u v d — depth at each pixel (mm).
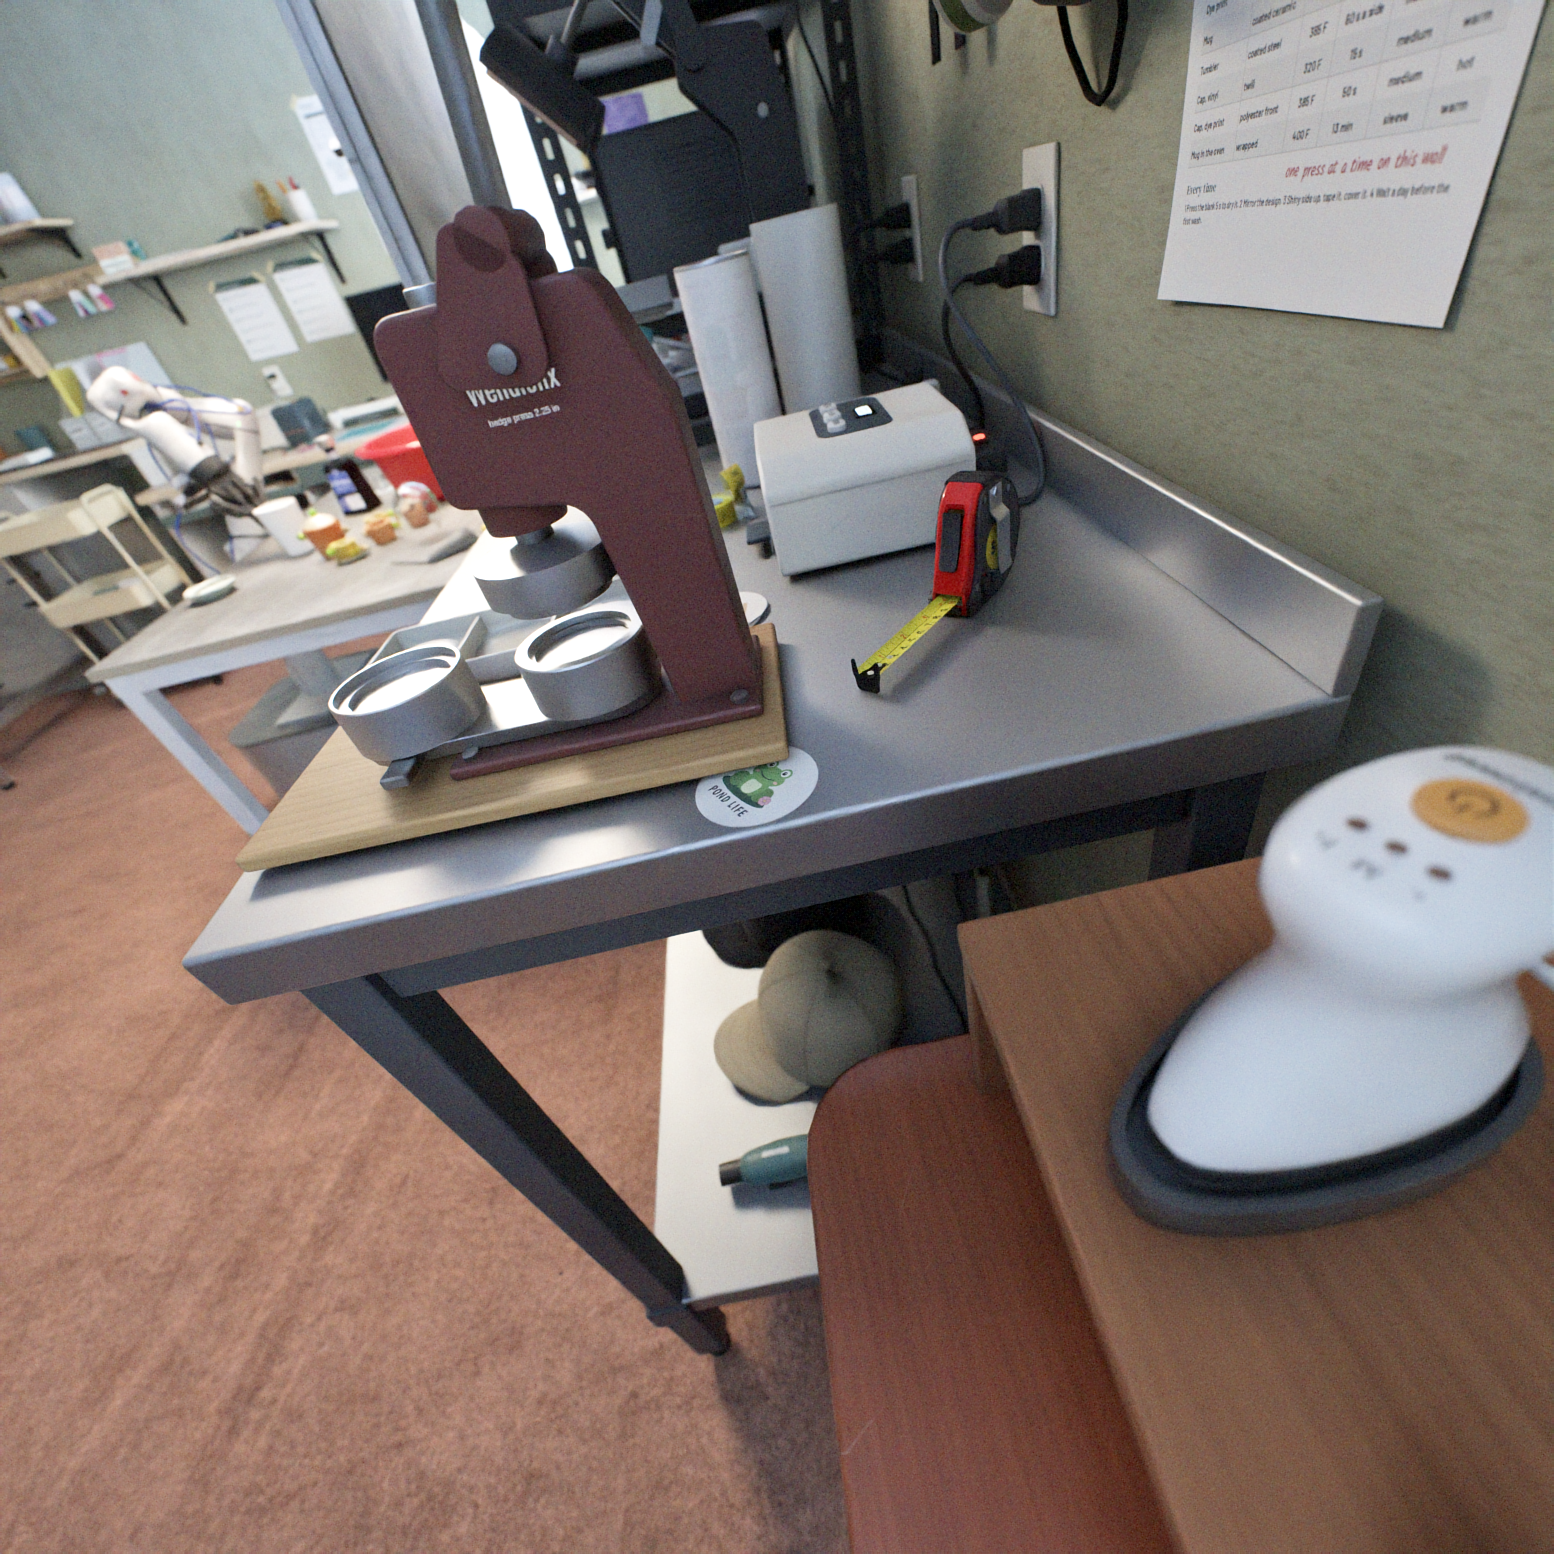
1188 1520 159
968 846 411
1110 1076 236
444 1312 1026
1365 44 290
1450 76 261
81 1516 926
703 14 1177
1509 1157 198
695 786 390
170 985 1680
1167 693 371
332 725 1898
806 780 374
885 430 539
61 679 2989
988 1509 251
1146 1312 188
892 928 1115
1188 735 346
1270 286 366
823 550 560
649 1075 1251
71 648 3286
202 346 3142
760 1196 851
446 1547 833
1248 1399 172
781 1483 819
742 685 411
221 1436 963
